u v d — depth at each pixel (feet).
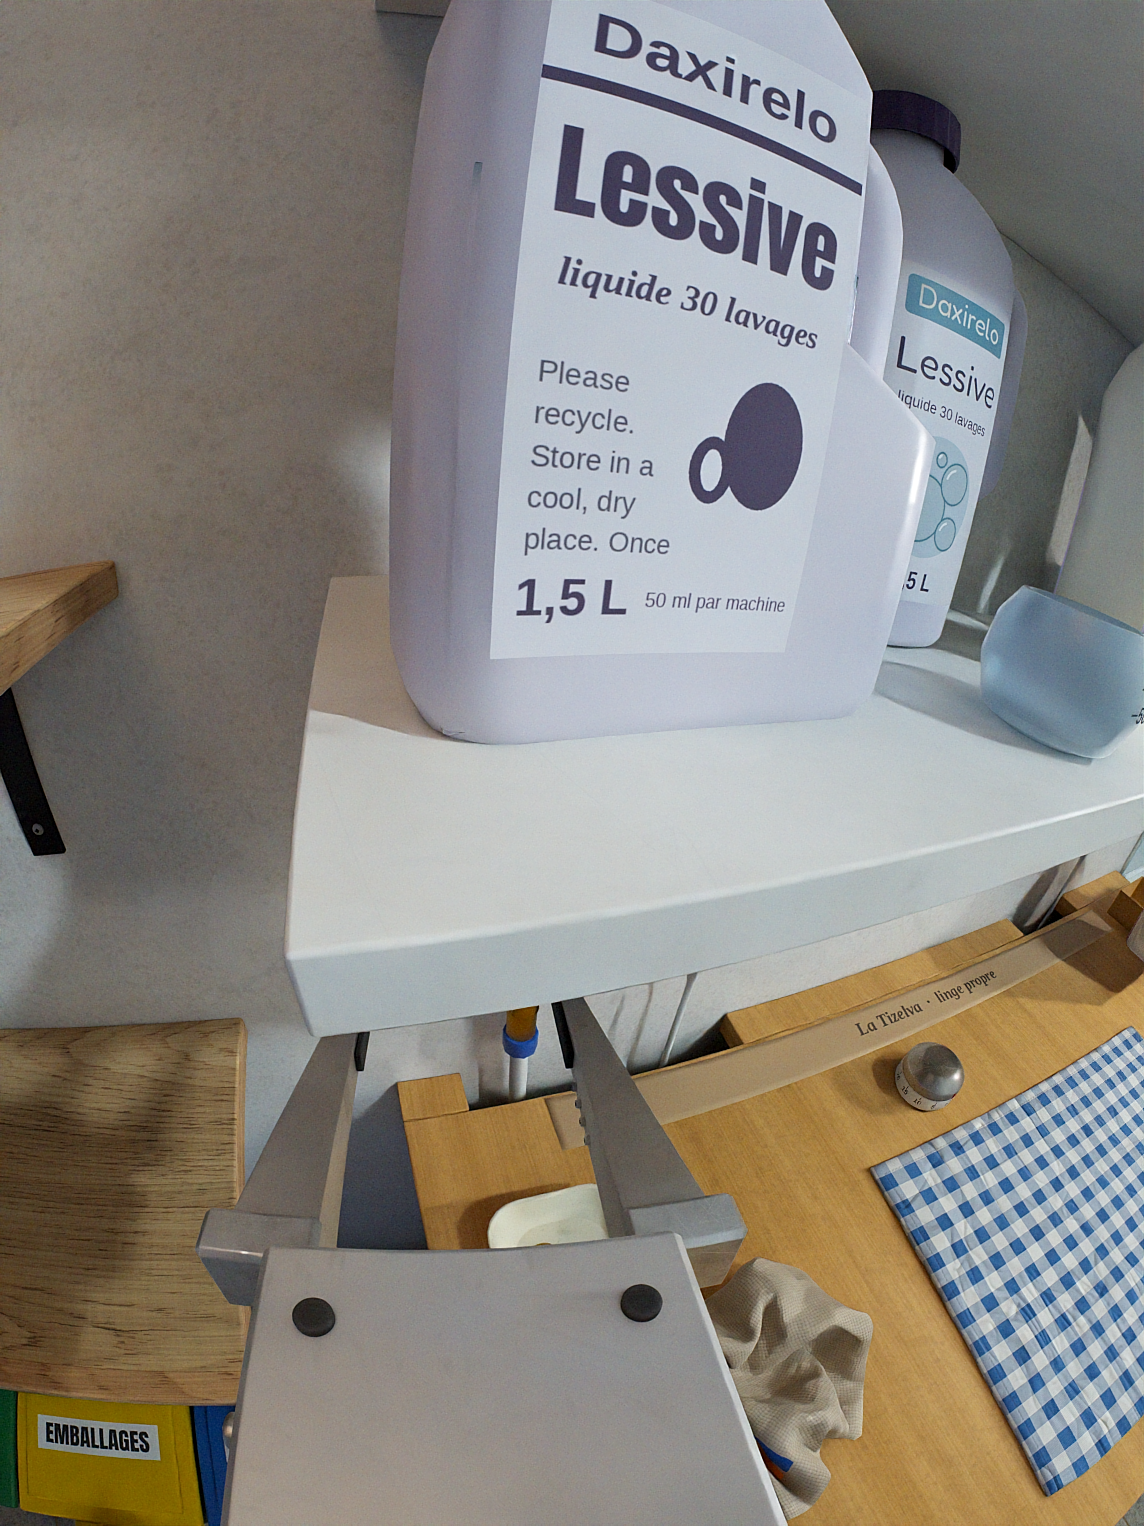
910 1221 1.336
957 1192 1.399
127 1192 0.905
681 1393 0.185
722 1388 0.186
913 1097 1.677
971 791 0.491
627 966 0.355
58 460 0.656
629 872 0.355
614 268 0.295
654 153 0.253
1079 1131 1.527
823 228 0.308
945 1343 1.021
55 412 0.615
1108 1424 0.677
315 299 0.676
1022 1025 1.983
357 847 0.348
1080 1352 0.890
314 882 0.318
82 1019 1.205
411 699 0.530
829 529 0.455
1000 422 0.809
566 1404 0.180
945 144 0.469
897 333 0.608
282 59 0.420
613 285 0.301
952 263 0.547
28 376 0.565
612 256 0.290
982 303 0.585
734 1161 1.544
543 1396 0.183
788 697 0.536
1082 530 0.793
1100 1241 1.168
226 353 0.676
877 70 0.450
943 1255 1.230
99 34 0.270
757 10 0.191
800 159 0.272
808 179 0.283
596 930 0.328
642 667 0.464
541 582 0.397
